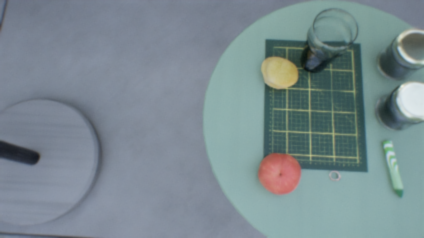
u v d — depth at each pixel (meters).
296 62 0.799
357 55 0.803
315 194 0.727
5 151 1.173
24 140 1.420
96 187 1.440
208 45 1.601
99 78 1.562
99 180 1.447
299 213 0.717
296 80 0.764
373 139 0.756
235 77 0.793
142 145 1.484
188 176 1.450
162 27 1.625
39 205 1.354
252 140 0.756
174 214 1.412
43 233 1.395
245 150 0.751
